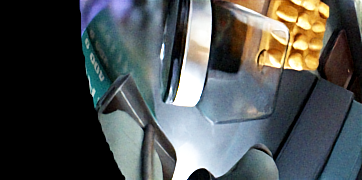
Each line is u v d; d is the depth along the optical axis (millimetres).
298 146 327
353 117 345
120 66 102
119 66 100
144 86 129
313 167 289
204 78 120
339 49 518
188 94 111
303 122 363
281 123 337
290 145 333
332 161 295
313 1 342
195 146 182
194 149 180
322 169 292
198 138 188
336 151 307
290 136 348
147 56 136
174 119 160
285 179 283
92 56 54
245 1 253
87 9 54
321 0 422
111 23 94
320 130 339
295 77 365
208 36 126
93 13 66
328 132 331
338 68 525
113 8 96
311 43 364
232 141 238
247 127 264
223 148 223
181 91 105
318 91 407
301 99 388
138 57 125
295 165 300
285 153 323
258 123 285
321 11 384
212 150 206
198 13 124
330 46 477
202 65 118
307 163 297
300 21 323
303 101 395
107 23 88
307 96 407
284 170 297
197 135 187
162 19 153
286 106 347
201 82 118
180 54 102
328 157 304
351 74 597
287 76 344
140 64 127
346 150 302
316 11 378
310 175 279
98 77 56
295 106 372
